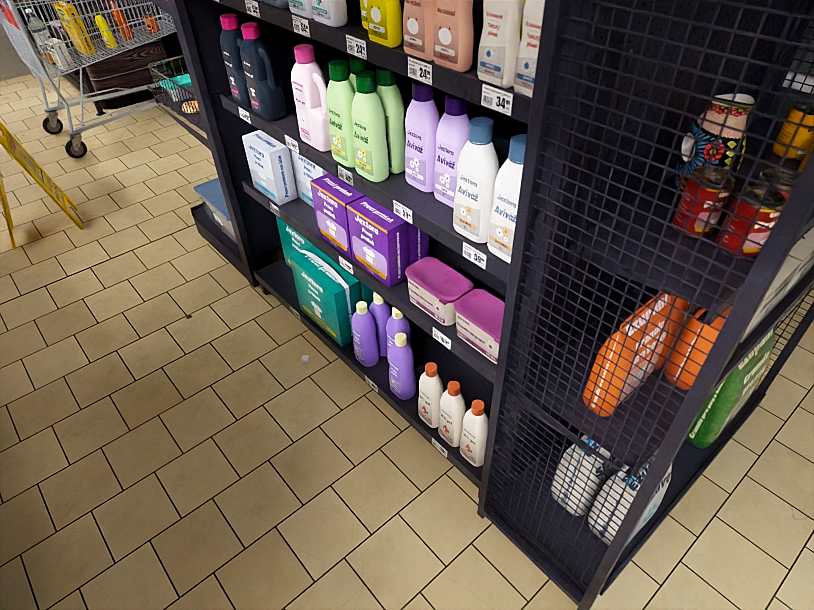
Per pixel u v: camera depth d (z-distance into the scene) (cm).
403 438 191.8
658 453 97.0
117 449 191.2
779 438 188.3
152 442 193.0
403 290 165.1
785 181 96.5
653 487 102.2
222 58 195.8
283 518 171.1
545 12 74.4
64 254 277.7
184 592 155.5
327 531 167.7
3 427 199.3
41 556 164.0
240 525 169.7
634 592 152.7
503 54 94.4
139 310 244.9
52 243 285.2
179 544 165.8
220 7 186.8
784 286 133.2
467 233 124.8
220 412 202.0
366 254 167.3
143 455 189.2
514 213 110.1
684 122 114.3
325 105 151.2
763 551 160.2
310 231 186.9
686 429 89.5
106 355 224.8
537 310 108.9
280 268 242.4
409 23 107.9
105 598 154.8
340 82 138.6
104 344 229.5
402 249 160.3
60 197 289.9
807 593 151.5
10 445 193.5
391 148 143.7
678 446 92.8
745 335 130.5
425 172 137.2
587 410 108.7
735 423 176.7
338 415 199.8
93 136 380.1
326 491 177.6
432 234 131.2
